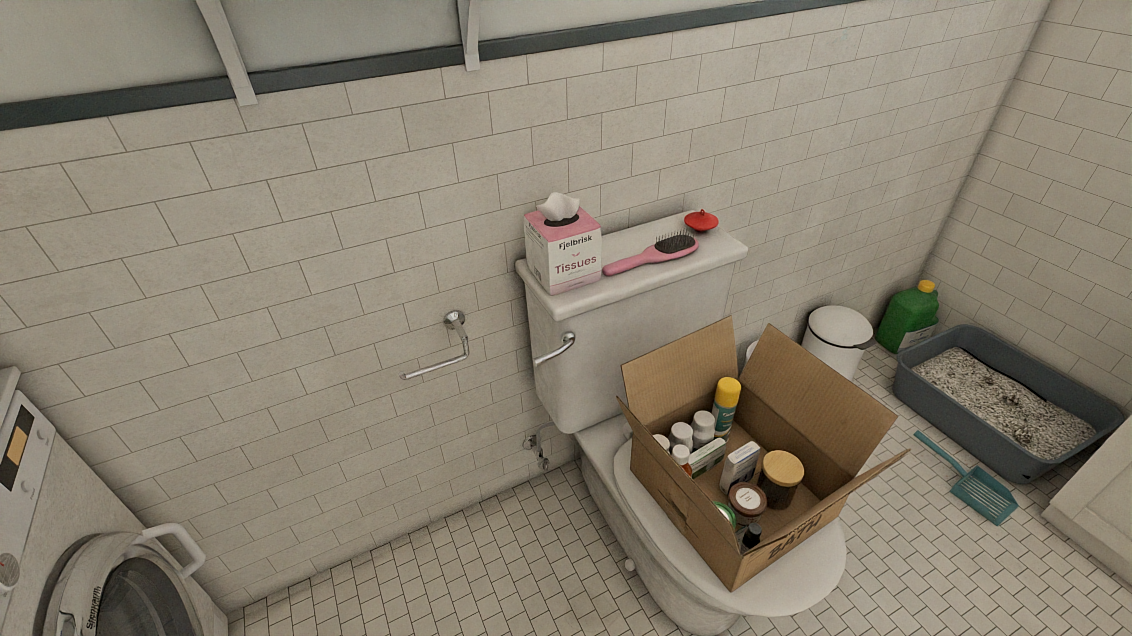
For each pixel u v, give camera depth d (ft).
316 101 2.806
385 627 4.498
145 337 3.073
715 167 4.311
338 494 4.426
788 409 3.636
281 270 3.205
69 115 2.400
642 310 3.823
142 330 3.045
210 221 2.893
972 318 6.514
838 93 4.474
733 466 3.474
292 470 4.074
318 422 3.937
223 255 3.016
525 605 4.605
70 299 2.807
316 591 4.731
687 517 3.341
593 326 3.685
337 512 4.536
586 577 4.773
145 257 2.851
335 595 4.702
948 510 5.204
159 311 3.029
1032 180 5.572
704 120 4.003
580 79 3.388
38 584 2.565
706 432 3.760
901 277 6.724
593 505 5.299
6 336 2.774
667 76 3.658
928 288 6.387
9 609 2.357
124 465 3.446
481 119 3.244
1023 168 5.609
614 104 3.593
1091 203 5.216
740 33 3.732
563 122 3.497
